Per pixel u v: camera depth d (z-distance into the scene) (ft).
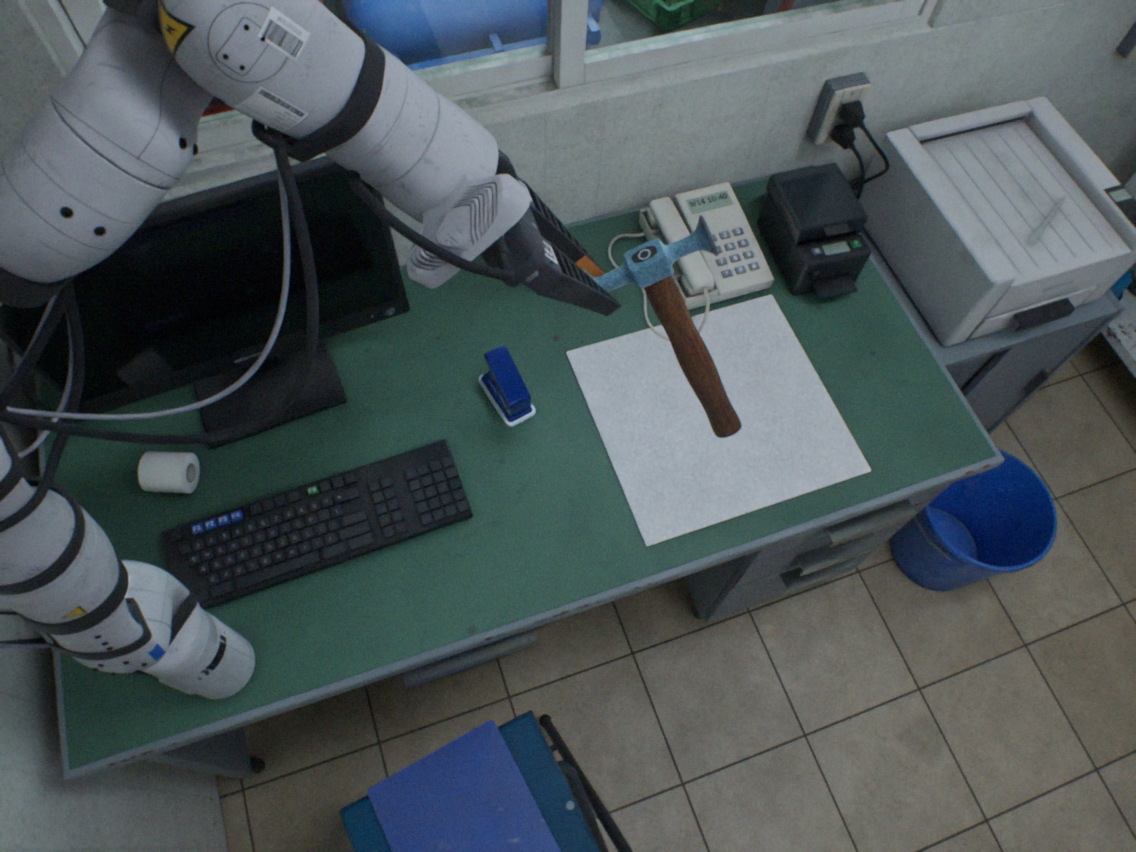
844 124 4.621
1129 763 5.780
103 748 3.370
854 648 6.109
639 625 6.138
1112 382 7.291
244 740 5.315
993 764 5.754
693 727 5.812
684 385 4.269
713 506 3.962
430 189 1.589
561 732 5.767
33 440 4.368
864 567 6.406
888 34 4.349
